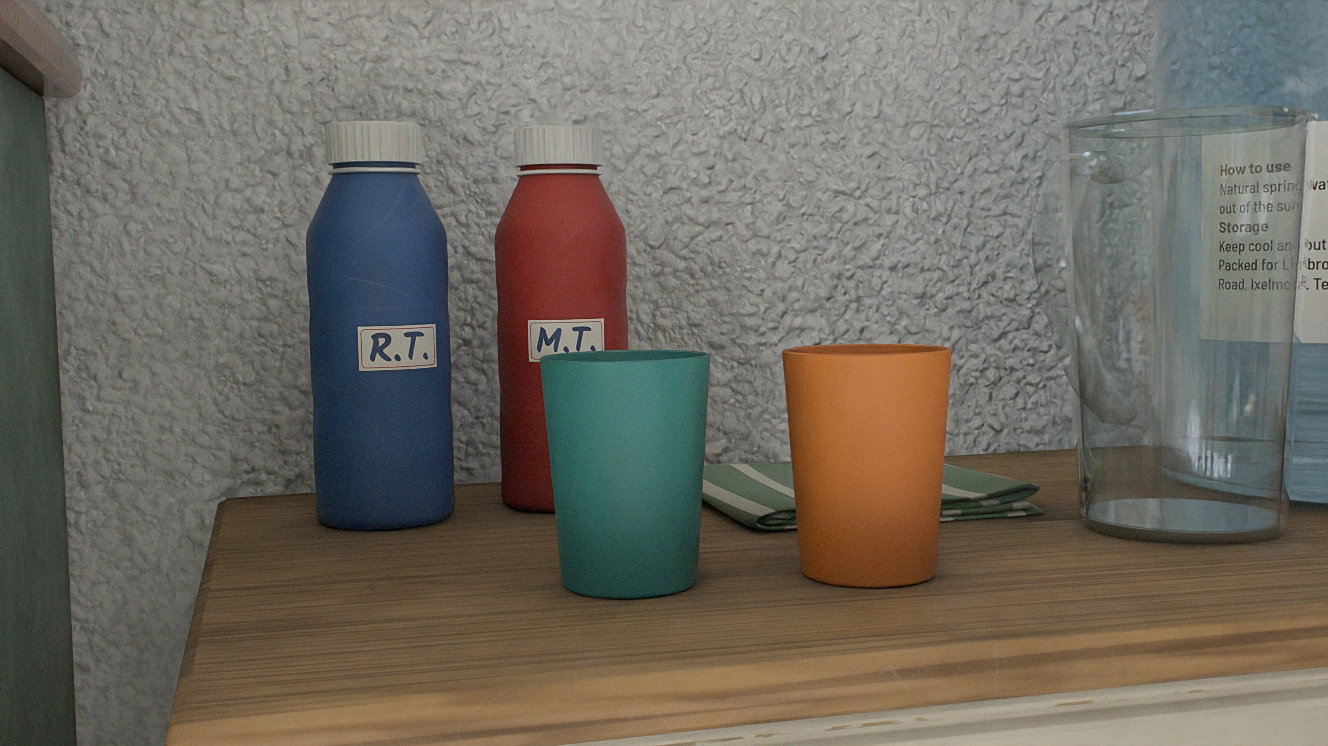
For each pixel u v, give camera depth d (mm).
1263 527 707
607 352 631
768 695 493
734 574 622
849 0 949
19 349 700
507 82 894
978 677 514
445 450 755
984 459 956
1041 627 526
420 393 738
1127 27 1002
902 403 578
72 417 843
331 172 743
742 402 948
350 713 458
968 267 984
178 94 845
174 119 845
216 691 466
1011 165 988
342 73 869
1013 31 980
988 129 981
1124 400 1022
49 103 828
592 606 569
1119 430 1022
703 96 928
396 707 462
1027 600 566
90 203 837
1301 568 616
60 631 795
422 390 739
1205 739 564
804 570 610
